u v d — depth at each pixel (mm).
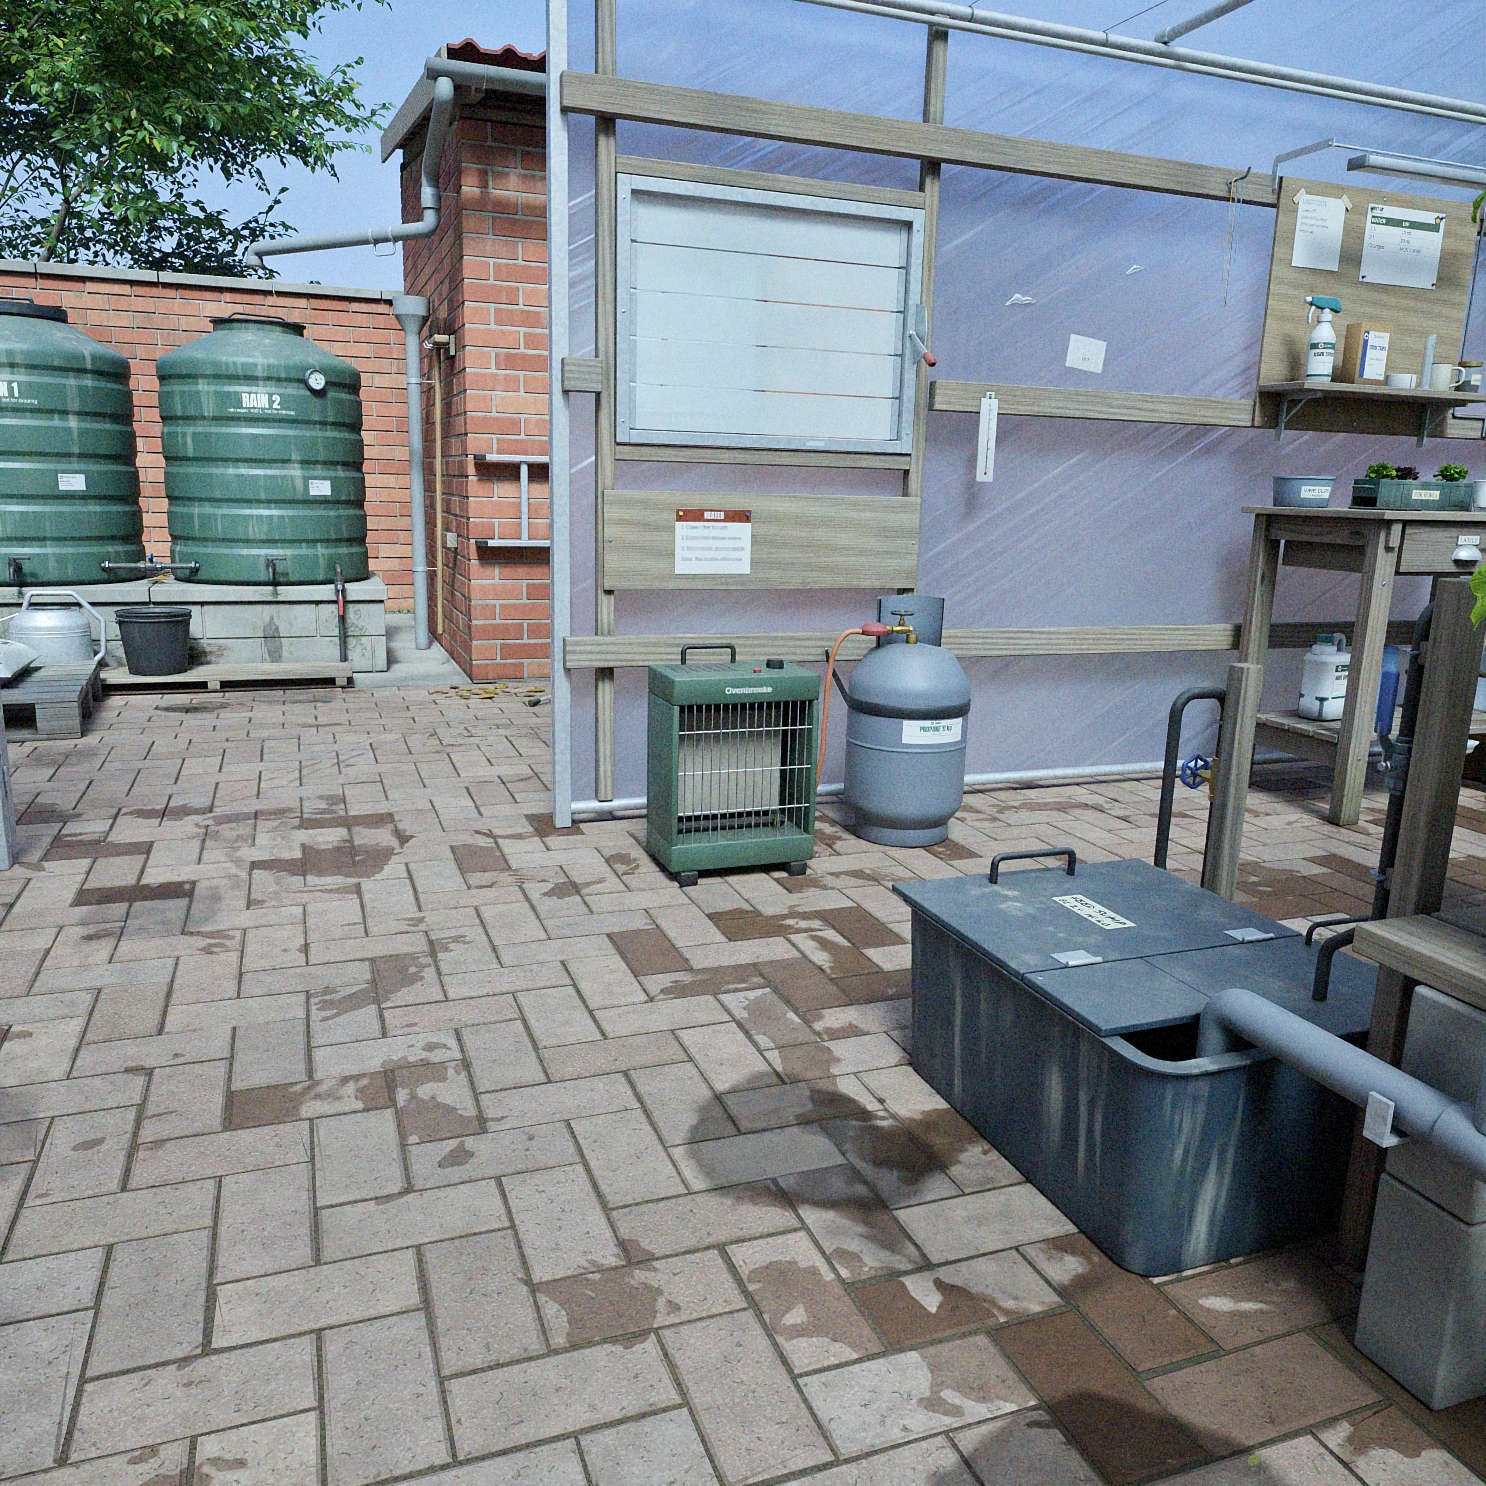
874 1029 1941
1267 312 3358
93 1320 1237
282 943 2225
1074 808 3330
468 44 4349
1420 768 1249
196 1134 1585
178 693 4673
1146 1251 1332
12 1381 1148
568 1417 1122
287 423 4959
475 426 4840
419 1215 1420
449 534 5262
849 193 2916
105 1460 1058
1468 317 3624
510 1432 1103
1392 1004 1297
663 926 2363
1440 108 3498
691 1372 1182
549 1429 1107
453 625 5612
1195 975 1476
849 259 2970
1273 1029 1240
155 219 12908
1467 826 3256
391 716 4327
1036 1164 1501
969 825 3141
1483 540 3171
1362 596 3114
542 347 4869
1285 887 2705
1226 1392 1177
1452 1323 1132
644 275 2803
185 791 3249
